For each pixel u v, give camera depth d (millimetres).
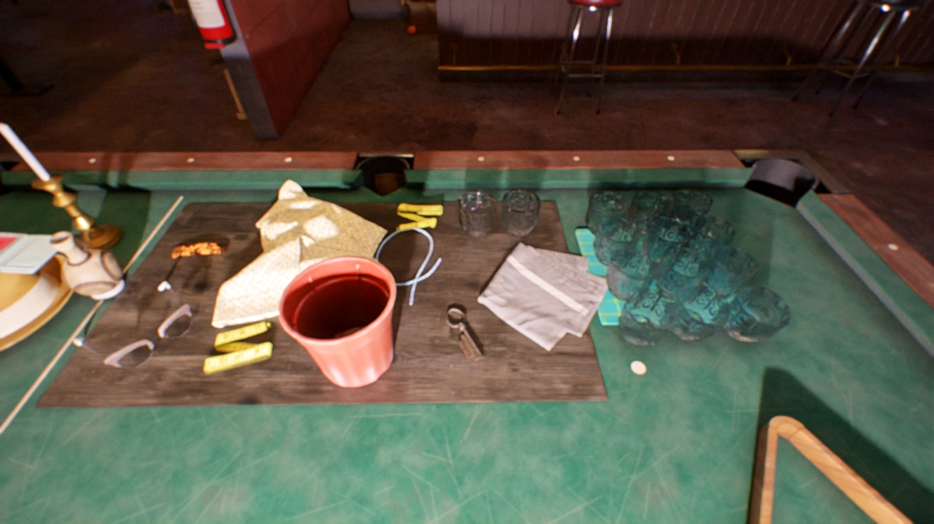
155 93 3205
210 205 998
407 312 775
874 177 2454
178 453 598
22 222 954
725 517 545
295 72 3001
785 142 2735
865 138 2778
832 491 568
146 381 674
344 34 4202
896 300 756
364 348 591
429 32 4227
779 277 847
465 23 3070
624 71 3157
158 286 817
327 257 810
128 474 578
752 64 3316
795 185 1089
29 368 692
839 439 617
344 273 668
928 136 2802
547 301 790
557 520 541
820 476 581
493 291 795
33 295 757
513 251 878
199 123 2871
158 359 702
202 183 1004
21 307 741
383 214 978
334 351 566
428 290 813
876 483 575
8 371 688
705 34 3151
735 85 3374
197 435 616
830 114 2985
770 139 2762
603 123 2905
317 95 3197
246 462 590
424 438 615
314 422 631
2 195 1119
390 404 651
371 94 3215
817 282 838
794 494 565
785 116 2995
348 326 739
